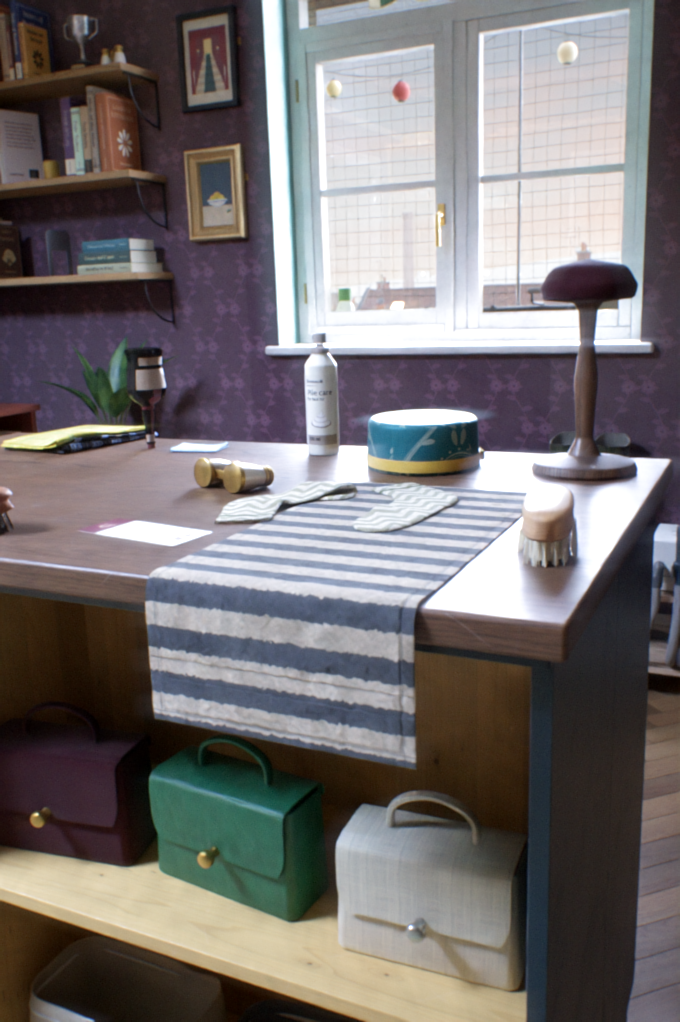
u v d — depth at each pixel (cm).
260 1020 117.1
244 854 98.1
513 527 93.0
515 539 88.5
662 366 265.5
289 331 323.6
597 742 92.6
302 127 311.7
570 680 76.9
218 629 77.8
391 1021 84.9
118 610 128.8
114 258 316.9
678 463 269.6
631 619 110.2
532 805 73.7
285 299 319.5
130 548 90.1
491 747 108.4
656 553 241.6
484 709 107.6
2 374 375.4
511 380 285.4
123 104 312.7
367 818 93.7
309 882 99.1
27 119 332.1
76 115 309.6
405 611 70.3
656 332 264.2
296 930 96.4
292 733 76.8
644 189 271.4
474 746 109.3
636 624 114.9
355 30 297.9
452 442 120.1
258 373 323.7
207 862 98.3
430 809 113.9
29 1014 127.0
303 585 75.3
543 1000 77.3
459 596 72.5
